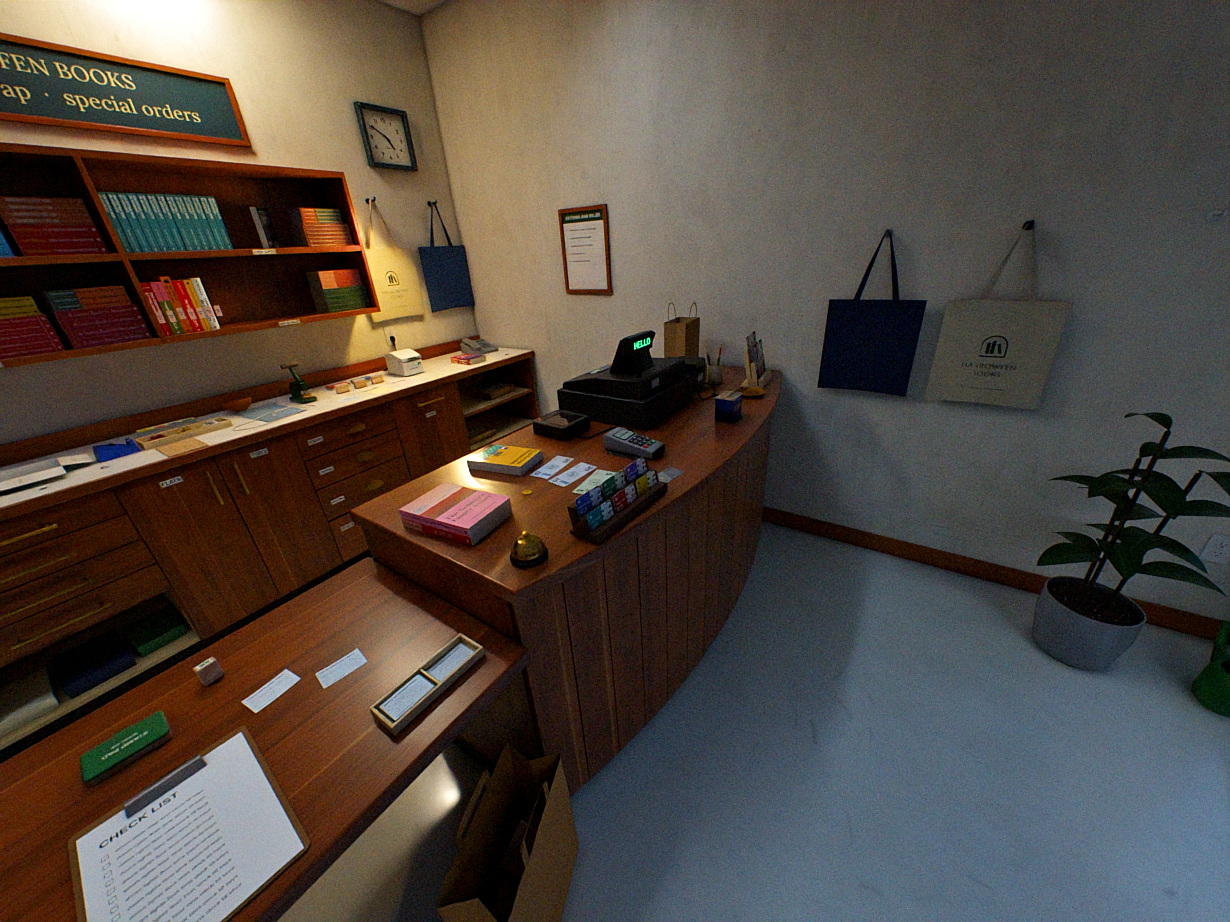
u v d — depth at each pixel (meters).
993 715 1.544
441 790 1.427
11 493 1.503
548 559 0.985
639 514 1.129
